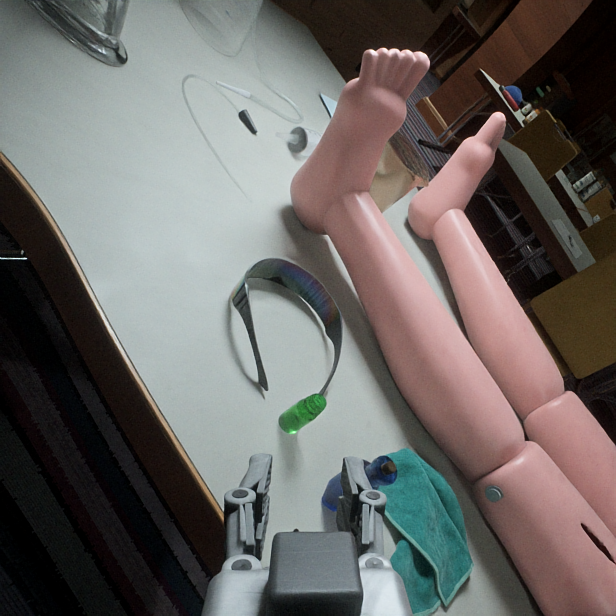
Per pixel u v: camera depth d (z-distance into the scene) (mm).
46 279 360
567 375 1993
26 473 824
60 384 942
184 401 346
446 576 460
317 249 568
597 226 2841
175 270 394
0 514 774
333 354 499
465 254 733
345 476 272
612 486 649
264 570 179
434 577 449
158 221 403
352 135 466
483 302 718
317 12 1975
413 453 492
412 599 420
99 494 909
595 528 492
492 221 4166
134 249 371
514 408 737
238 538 201
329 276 561
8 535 769
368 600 169
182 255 407
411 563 431
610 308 1770
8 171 325
